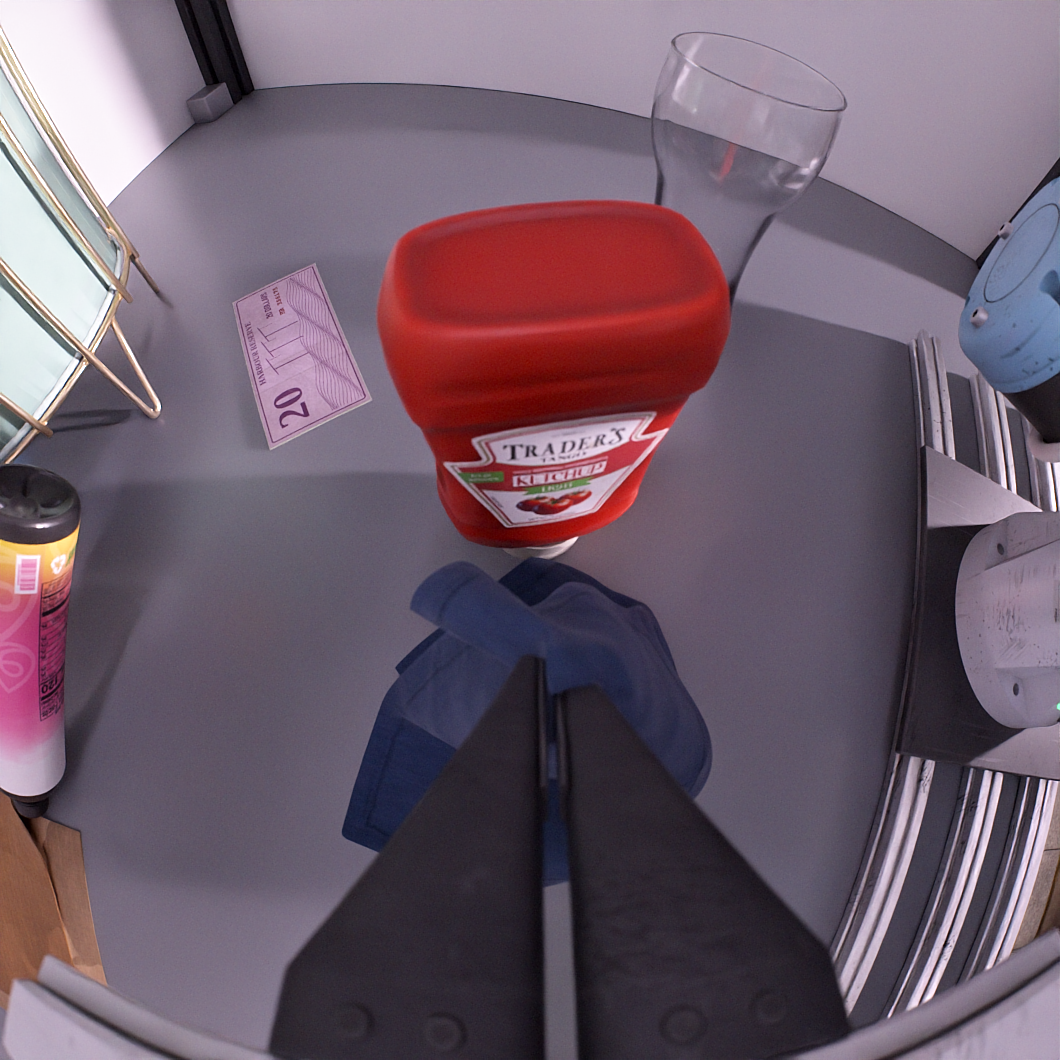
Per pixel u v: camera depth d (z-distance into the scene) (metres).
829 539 0.259
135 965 0.165
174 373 0.280
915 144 0.295
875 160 0.331
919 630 0.218
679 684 0.180
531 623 0.103
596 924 0.051
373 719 0.223
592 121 0.380
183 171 0.361
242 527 0.249
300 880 0.196
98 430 0.266
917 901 0.193
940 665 0.212
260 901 0.190
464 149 0.357
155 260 0.317
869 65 0.250
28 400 0.177
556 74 0.368
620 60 0.337
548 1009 0.180
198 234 0.325
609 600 0.181
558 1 0.291
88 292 0.192
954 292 0.341
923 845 0.204
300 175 0.347
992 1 0.131
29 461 0.258
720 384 0.287
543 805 0.075
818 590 0.250
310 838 0.203
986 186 0.287
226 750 0.213
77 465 0.258
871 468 0.275
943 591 0.224
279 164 0.354
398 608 0.240
